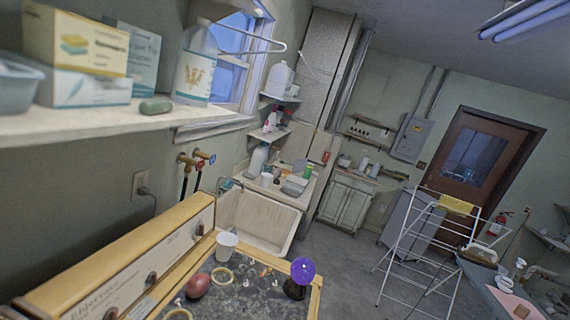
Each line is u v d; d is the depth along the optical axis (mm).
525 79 2537
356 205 3209
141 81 645
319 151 2632
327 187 3265
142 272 719
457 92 3064
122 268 640
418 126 3151
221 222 1676
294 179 1956
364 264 2857
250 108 1743
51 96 389
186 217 909
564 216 3075
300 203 1768
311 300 927
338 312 2083
